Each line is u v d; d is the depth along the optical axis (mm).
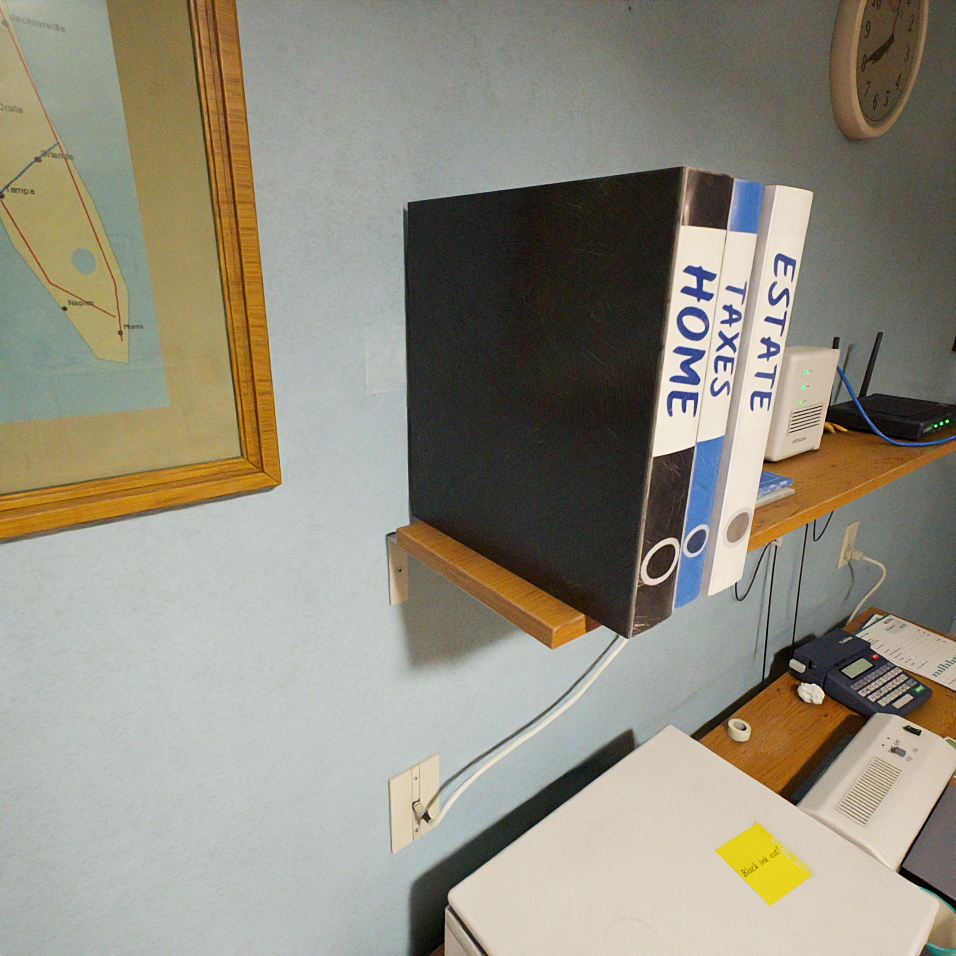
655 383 359
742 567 501
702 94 733
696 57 709
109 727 493
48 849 489
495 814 871
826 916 663
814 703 1253
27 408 390
